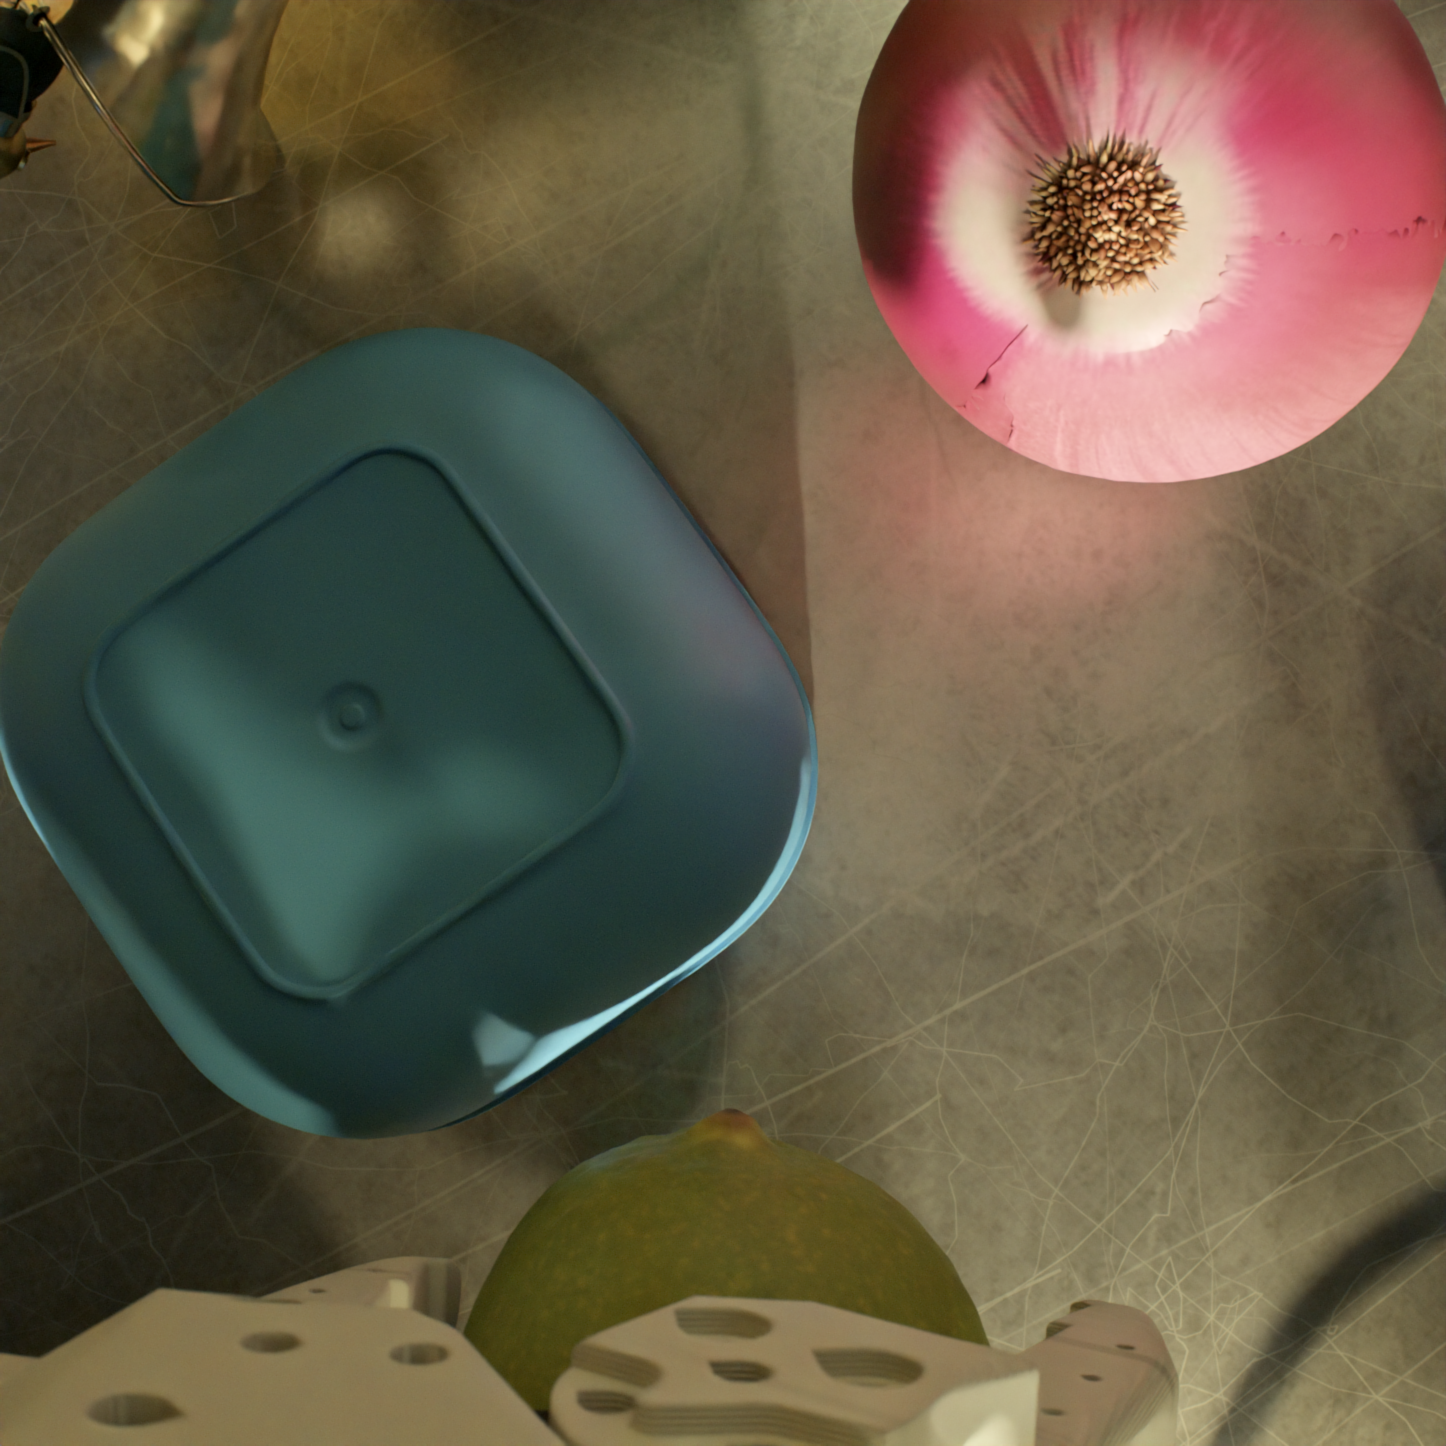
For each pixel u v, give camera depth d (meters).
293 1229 0.200
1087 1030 0.203
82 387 0.210
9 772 0.171
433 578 0.163
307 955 0.159
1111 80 0.143
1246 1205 0.201
